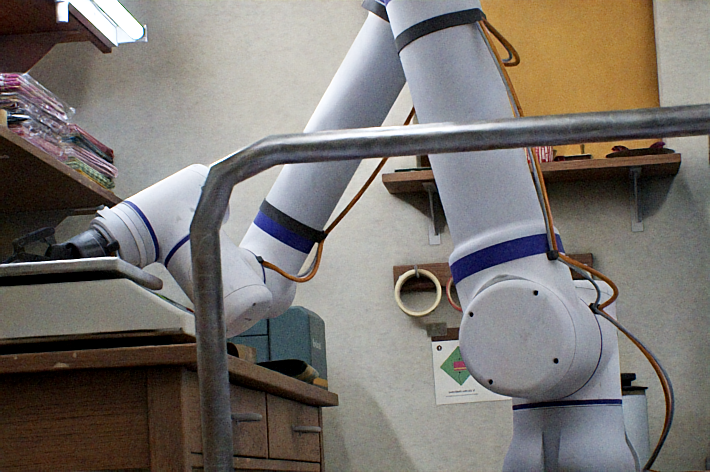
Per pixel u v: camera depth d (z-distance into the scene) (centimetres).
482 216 284.0
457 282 286.5
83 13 377.5
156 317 261.9
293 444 362.2
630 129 163.7
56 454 263.4
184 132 429.7
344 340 421.4
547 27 436.0
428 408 418.0
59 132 376.4
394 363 419.7
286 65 428.9
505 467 298.7
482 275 282.1
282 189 312.6
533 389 277.2
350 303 422.1
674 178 417.6
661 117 163.4
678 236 416.3
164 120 430.5
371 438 418.6
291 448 359.3
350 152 166.1
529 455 294.4
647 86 432.3
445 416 417.5
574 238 418.5
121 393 263.3
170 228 302.3
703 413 411.9
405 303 420.8
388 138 165.6
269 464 334.0
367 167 424.7
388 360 419.9
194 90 430.5
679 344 413.9
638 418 399.3
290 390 340.2
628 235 417.4
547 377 276.5
